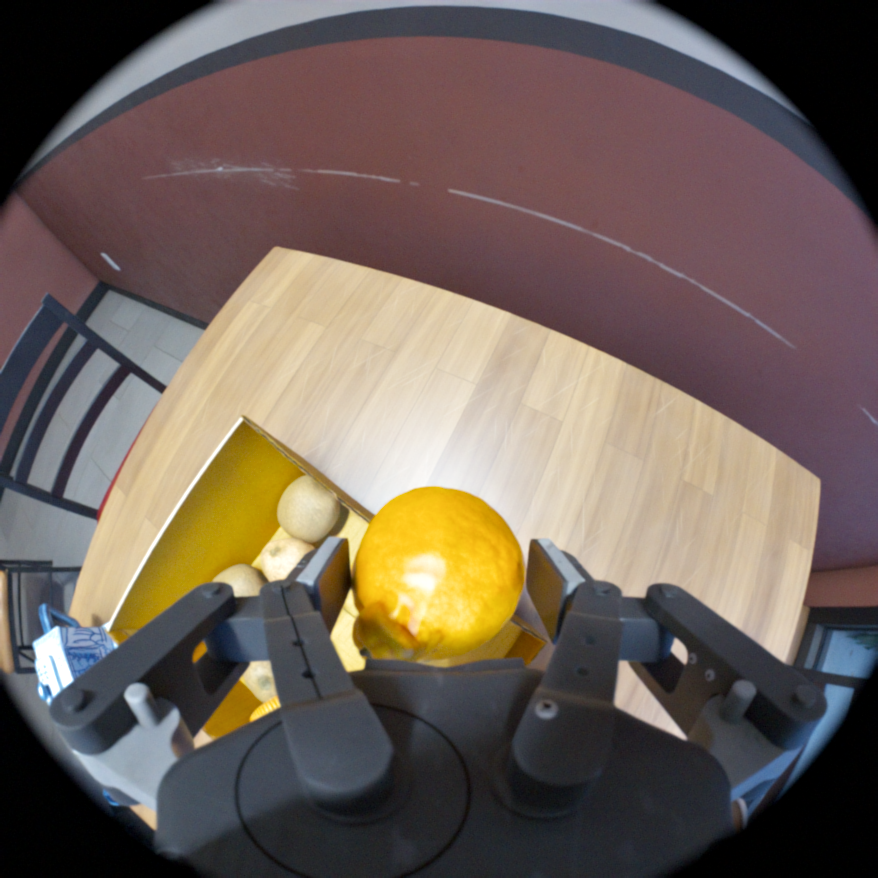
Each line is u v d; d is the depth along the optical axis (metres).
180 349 1.293
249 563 0.265
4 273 0.799
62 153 0.370
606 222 0.267
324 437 0.310
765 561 0.243
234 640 0.073
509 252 0.362
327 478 0.281
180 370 0.348
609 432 0.296
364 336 0.341
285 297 0.368
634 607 0.079
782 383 0.286
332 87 0.229
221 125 0.298
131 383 1.265
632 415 0.299
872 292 0.129
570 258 0.329
